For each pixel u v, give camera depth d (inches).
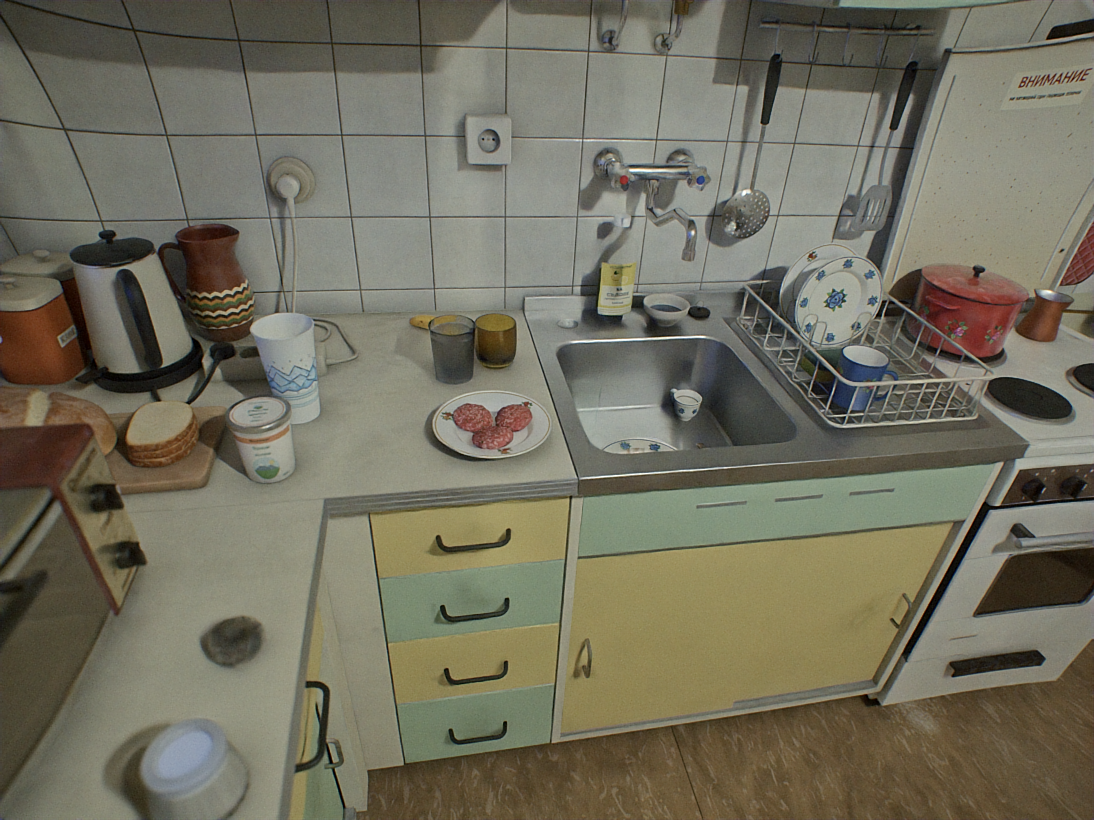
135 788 23.34
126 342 42.39
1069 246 61.48
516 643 47.99
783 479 43.59
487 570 43.27
